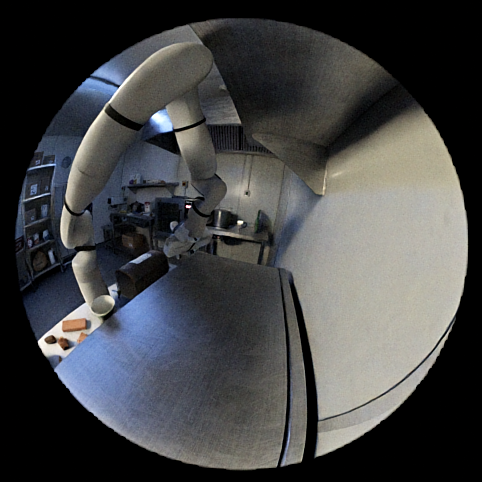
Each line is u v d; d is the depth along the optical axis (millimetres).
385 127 69
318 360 177
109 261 1829
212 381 138
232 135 1550
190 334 221
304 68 65
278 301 365
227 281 432
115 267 1737
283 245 953
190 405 88
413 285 56
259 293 393
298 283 460
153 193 2278
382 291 103
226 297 355
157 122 1025
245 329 258
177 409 74
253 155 1789
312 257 384
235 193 2020
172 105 131
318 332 227
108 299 235
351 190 207
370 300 121
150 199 2327
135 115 81
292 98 154
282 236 1077
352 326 137
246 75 110
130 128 94
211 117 952
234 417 80
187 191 2147
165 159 2044
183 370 144
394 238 97
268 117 246
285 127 277
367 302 125
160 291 318
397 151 67
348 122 156
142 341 168
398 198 87
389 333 66
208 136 205
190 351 184
